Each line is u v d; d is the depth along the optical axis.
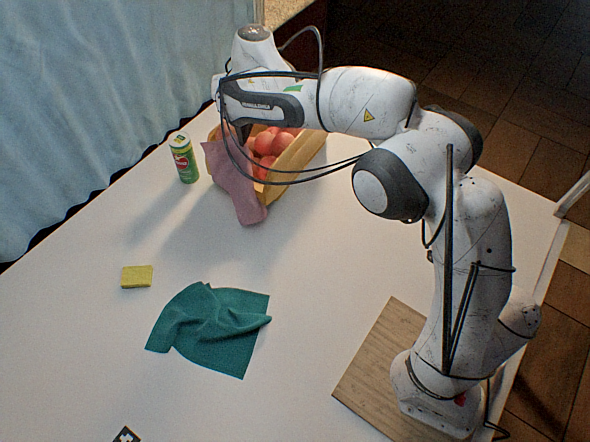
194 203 1.256
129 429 0.898
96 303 1.065
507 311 0.648
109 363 0.979
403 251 1.170
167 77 1.304
